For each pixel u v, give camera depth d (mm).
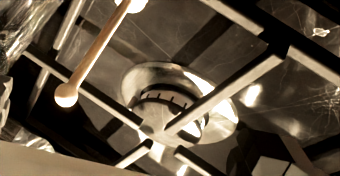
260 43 250
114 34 316
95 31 326
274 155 114
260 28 212
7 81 130
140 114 333
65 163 84
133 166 458
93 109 415
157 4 272
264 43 249
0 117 130
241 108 300
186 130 314
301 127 281
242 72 225
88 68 221
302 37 212
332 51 228
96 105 406
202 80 297
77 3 273
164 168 424
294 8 222
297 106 270
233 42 261
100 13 308
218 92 245
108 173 83
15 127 428
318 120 269
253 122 303
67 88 209
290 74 255
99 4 301
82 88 325
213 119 320
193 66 295
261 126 302
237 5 212
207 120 330
